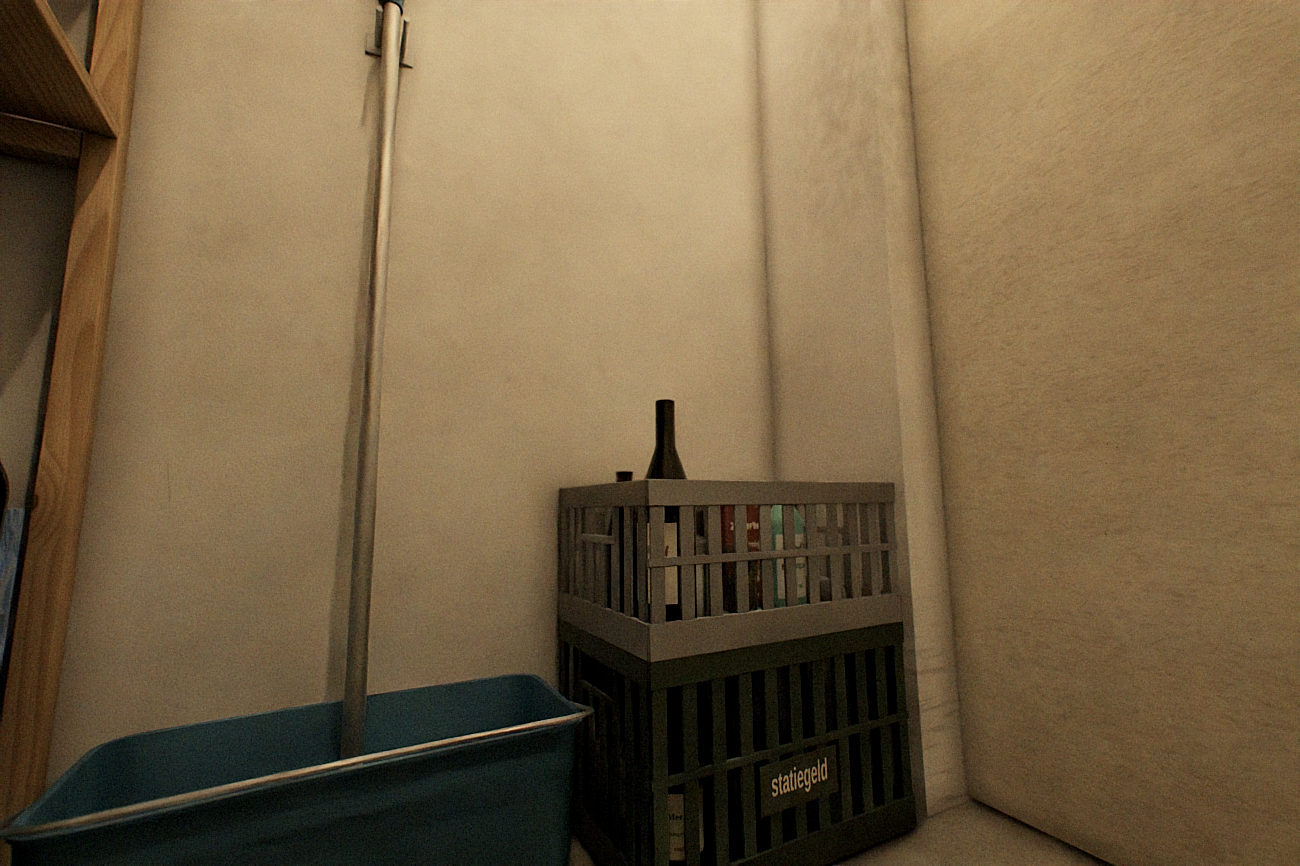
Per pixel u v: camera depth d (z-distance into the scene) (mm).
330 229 789
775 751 667
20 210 641
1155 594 655
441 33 902
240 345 722
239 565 694
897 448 872
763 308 1161
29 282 637
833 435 988
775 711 675
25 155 639
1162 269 667
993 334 836
